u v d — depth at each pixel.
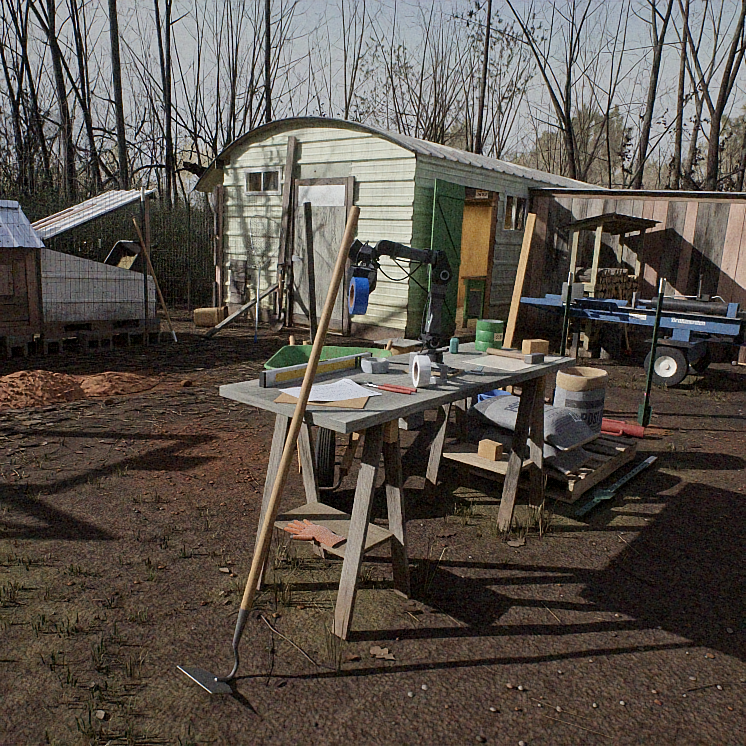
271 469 2.293
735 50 18.091
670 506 3.251
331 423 1.814
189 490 3.169
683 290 8.530
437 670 1.912
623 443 3.903
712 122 19.035
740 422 4.992
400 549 2.224
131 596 2.229
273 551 2.594
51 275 6.302
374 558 2.576
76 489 3.115
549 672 1.930
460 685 1.852
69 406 4.501
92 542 2.595
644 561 2.654
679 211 8.436
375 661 1.941
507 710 1.765
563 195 9.445
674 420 4.950
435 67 38.094
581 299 6.878
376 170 7.876
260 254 9.425
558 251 9.582
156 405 4.693
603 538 2.848
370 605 2.241
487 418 3.559
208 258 11.440
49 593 2.218
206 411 4.595
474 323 10.534
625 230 8.682
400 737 1.645
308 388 1.861
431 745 1.626
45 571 2.360
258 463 3.595
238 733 1.633
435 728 1.682
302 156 8.651
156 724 1.651
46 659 1.880
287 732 1.644
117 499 3.024
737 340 6.273
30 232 6.125
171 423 4.270
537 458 3.031
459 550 2.676
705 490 3.492
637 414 5.079
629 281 8.314
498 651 2.018
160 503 3.004
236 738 1.617
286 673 1.870
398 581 2.289
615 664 1.977
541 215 9.682
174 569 2.418
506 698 1.815
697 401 5.645
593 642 2.086
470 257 12.736
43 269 6.250
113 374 5.173
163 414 4.458
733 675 1.950
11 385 4.643
